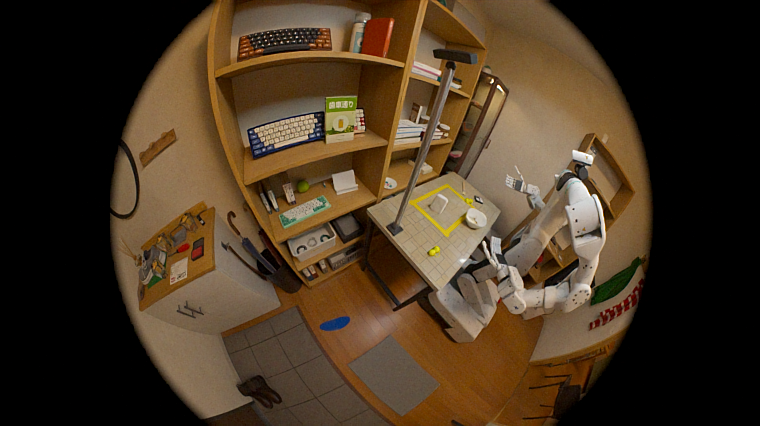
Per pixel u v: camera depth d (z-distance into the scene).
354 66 0.522
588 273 0.183
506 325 1.136
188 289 0.292
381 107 0.577
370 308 1.196
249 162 0.420
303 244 1.006
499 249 0.639
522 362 0.793
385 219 0.776
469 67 0.598
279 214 0.707
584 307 0.547
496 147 1.255
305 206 0.748
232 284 0.489
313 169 0.821
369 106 0.628
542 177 0.965
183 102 0.151
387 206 0.835
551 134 0.734
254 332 0.820
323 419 0.465
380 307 1.214
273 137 0.427
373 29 0.300
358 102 0.673
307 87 0.488
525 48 0.450
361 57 0.311
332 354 0.891
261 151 0.425
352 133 0.570
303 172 0.790
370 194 0.901
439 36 0.523
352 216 1.148
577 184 0.250
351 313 1.143
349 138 0.580
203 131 0.300
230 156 0.282
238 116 0.380
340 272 1.361
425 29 0.467
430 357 0.955
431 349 1.004
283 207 0.739
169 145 0.188
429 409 0.606
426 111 1.008
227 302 0.521
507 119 1.029
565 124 0.570
